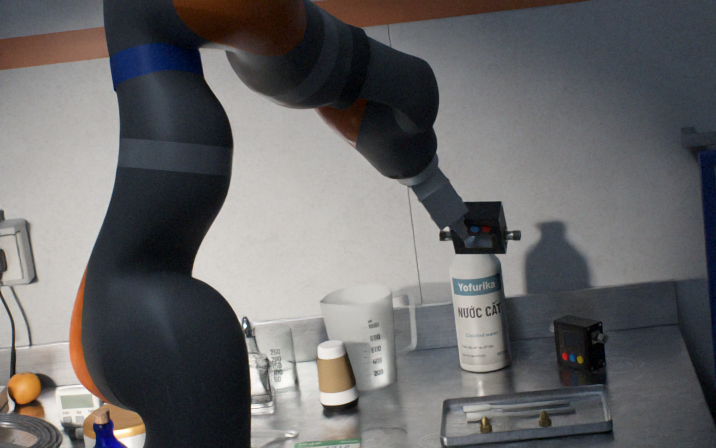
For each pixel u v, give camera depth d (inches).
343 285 123.15
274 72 83.09
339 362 109.52
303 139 120.77
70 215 123.31
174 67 79.80
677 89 118.07
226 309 78.92
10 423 107.62
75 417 113.38
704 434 98.46
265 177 121.63
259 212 122.28
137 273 79.87
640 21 117.12
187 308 77.62
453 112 119.55
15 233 121.95
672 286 118.03
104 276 79.62
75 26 119.95
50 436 106.05
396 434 104.86
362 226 122.00
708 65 117.52
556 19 117.49
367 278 122.90
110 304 78.80
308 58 83.99
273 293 123.67
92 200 122.93
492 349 113.57
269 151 121.15
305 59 83.82
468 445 101.55
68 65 120.66
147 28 79.32
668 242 120.72
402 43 118.63
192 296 78.25
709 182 115.30
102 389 79.50
